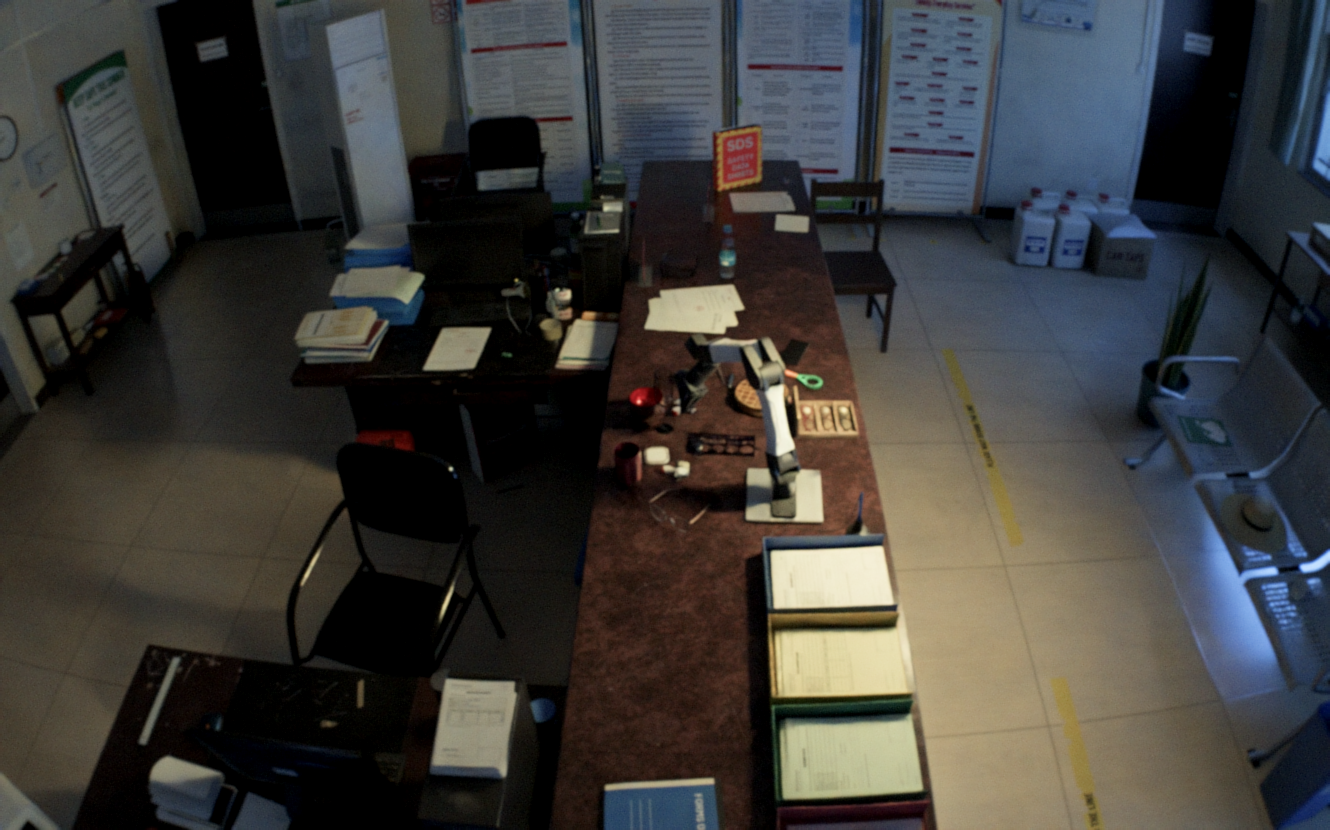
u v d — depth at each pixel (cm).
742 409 285.5
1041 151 561.9
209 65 553.3
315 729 203.5
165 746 194.9
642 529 245.3
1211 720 264.2
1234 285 524.4
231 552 356.9
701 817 172.5
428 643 250.4
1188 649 292.3
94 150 480.4
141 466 406.1
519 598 336.6
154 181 560.0
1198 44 507.0
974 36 500.3
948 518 361.9
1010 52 519.1
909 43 508.5
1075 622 310.8
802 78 529.1
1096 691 283.7
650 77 533.9
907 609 324.0
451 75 550.1
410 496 274.2
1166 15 497.9
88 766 260.7
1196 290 364.1
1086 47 509.3
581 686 203.2
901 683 196.7
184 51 544.6
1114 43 504.3
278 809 181.8
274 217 635.3
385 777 177.4
